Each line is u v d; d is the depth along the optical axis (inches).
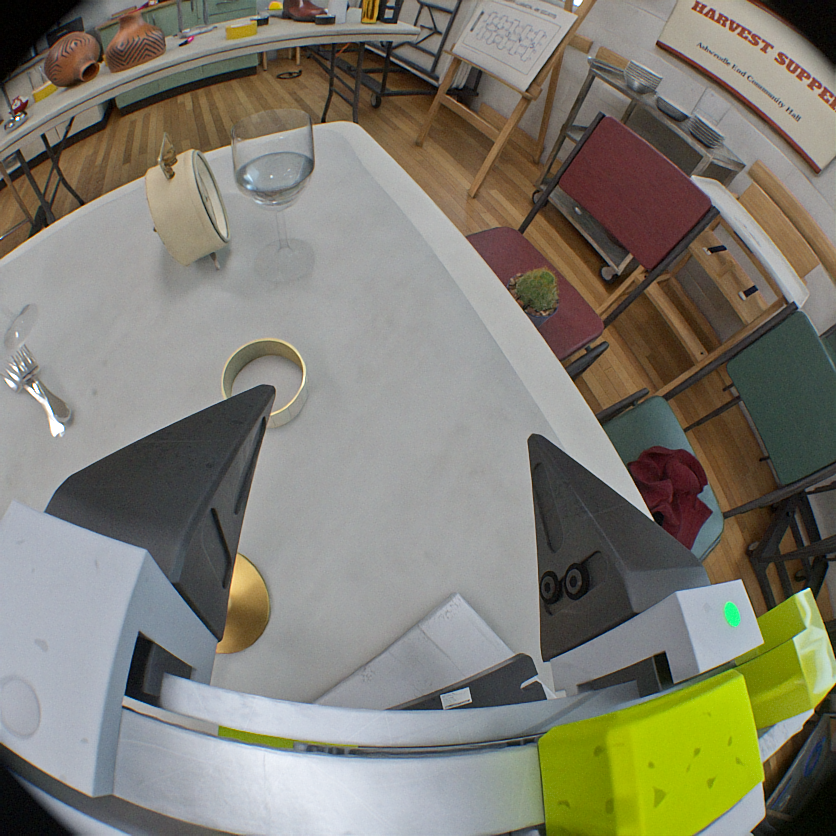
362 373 12.05
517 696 8.39
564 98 58.30
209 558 2.11
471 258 15.13
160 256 12.54
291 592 9.31
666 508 23.27
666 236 24.31
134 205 13.10
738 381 23.99
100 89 21.31
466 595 10.08
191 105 67.56
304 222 14.20
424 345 12.64
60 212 46.89
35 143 45.14
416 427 11.65
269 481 10.33
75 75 19.83
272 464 10.53
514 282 25.65
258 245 13.47
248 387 11.25
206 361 11.29
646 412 28.36
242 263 13.01
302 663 8.59
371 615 9.47
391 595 9.78
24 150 43.72
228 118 65.00
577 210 58.18
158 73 25.03
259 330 12.06
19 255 11.27
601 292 58.96
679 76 35.30
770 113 25.67
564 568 2.98
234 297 12.38
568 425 12.89
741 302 35.80
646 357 55.35
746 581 43.59
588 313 31.20
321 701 7.86
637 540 2.65
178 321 11.62
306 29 30.90
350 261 13.61
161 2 39.40
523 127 72.58
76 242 11.83
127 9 35.41
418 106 77.64
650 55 36.60
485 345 13.27
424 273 13.91
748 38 19.45
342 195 14.99
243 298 12.43
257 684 8.08
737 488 49.79
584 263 61.16
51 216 34.61
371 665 8.50
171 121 63.25
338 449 11.06
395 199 15.92
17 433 8.63
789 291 26.06
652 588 2.20
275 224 14.02
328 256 13.63
